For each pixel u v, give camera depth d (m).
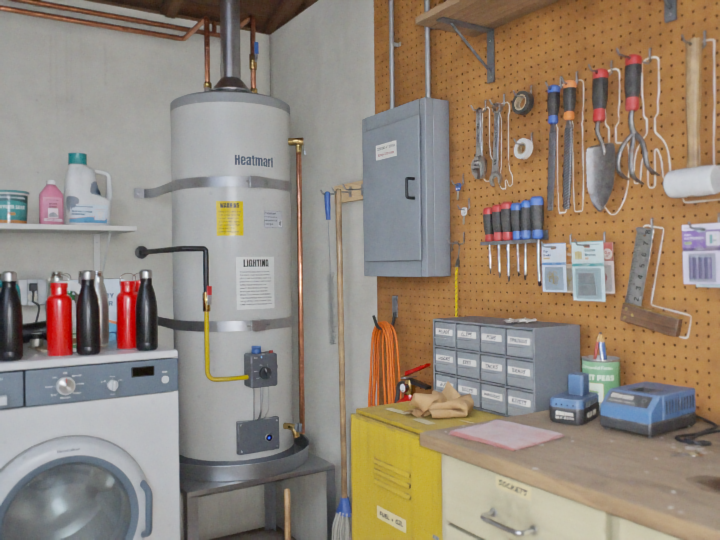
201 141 2.546
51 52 2.720
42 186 2.699
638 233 1.486
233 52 2.738
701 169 1.341
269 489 3.177
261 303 2.580
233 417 2.538
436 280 2.170
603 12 1.618
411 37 2.269
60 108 2.736
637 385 1.415
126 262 2.870
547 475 1.069
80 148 2.775
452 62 2.091
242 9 3.143
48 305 2.052
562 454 1.183
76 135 2.768
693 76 1.371
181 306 2.608
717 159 1.386
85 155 2.646
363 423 1.712
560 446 1.235
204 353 2.546
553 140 1.705
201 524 3.036
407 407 1.781
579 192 1.684
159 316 2.942
